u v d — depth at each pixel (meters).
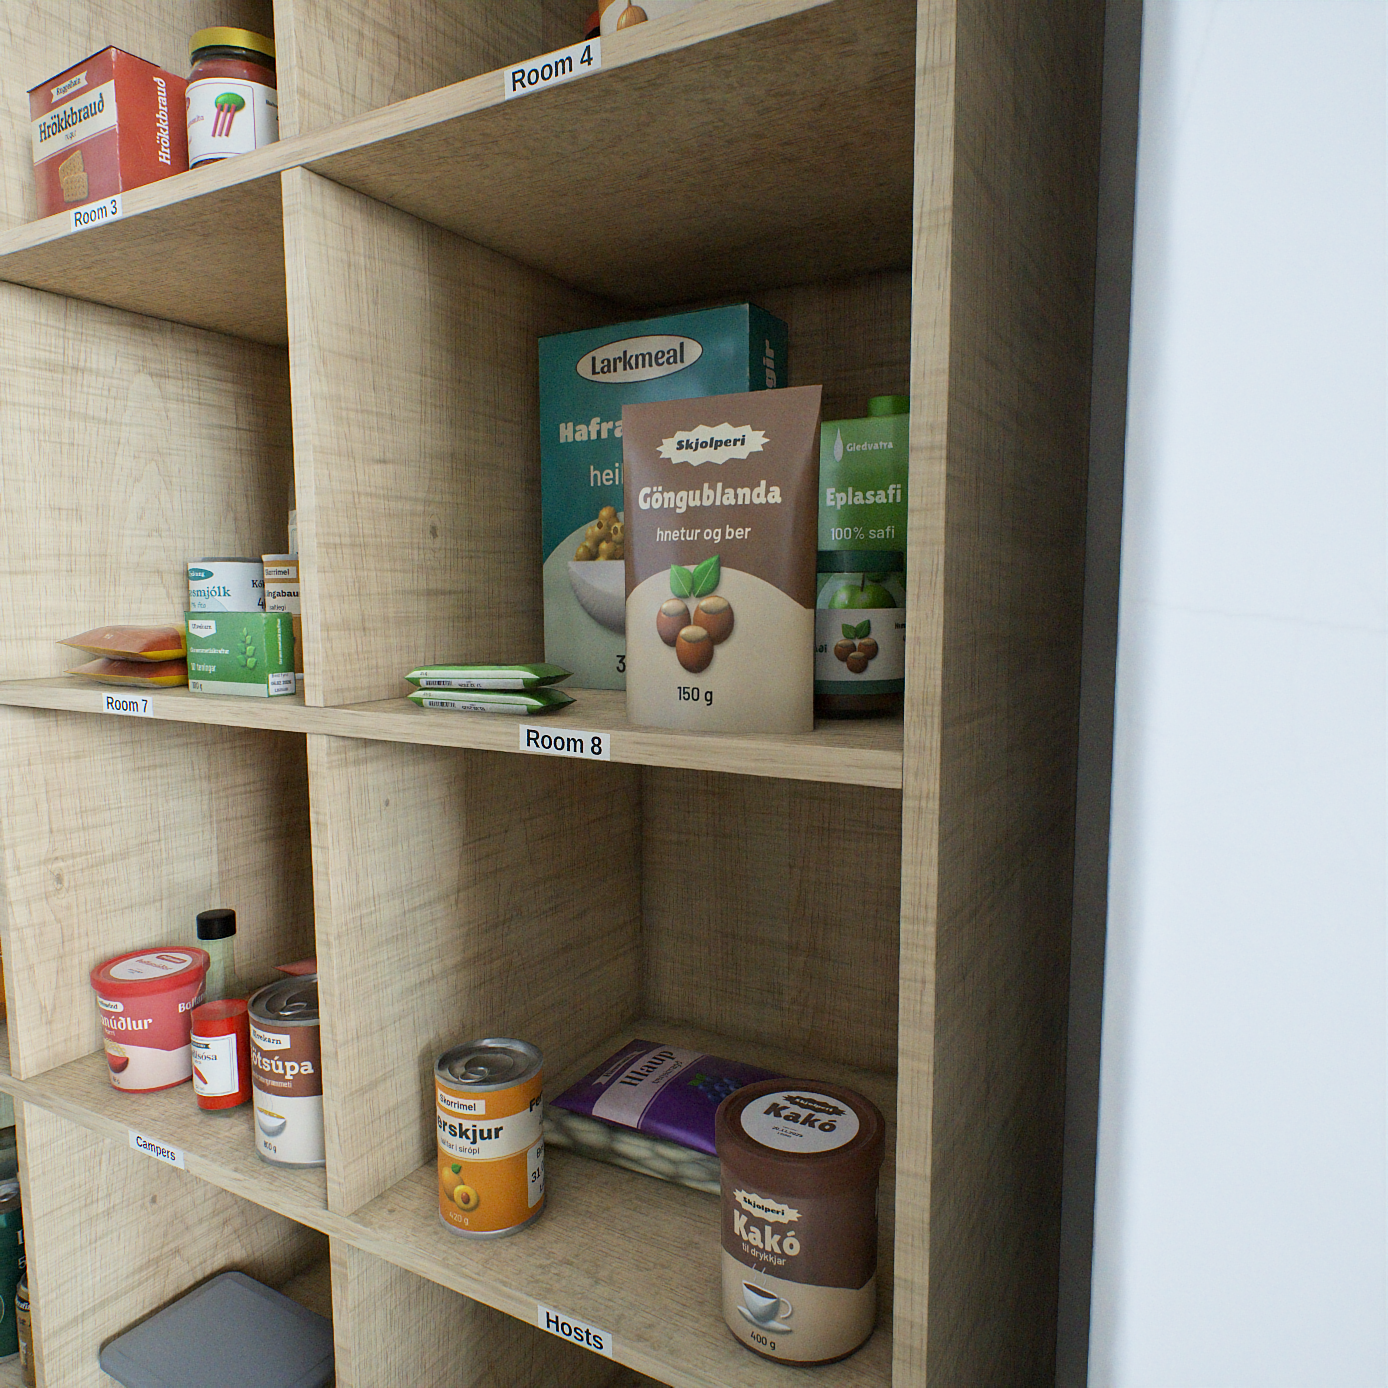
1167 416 0.173
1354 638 0.163
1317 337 0.161
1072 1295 0.886
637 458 0.586
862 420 0.672
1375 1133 0.168
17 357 0.888
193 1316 1.018
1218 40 0.164
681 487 0.567
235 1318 1.014
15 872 0.908
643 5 0.566
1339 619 0.164
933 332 0.457
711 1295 0.637
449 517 0.774
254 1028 0.783
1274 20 0.160
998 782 0.581
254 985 1.131
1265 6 0.161
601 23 0.593
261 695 0.746
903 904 0.490
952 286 0.454
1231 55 0.164
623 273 0.862
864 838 0.919
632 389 0.757
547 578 0.815
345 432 0.684
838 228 0.757
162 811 1.026
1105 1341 0.195
